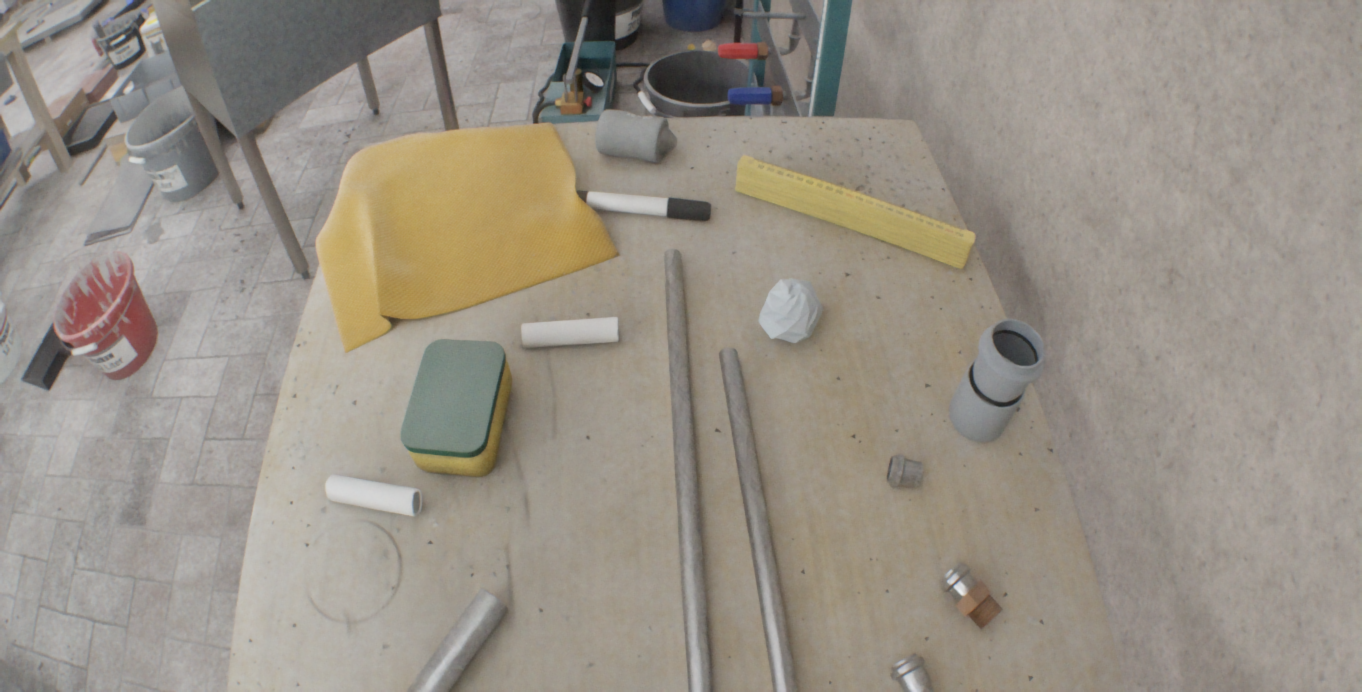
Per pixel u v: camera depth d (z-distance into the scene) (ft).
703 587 1.481
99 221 6.094
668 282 1.998
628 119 2.297
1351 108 0.836
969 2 2.460
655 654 1.419
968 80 2.587
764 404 1.813
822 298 2.035
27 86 5.653
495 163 2.376
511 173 2.342
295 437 1.694
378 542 1.537
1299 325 1.069
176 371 4.926
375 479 1.637
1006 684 1.366
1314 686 0.909
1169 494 1.536
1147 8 1.431
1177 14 1.318
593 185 2.310
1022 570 1.536
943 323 1.994
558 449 1.716
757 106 4.009
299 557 1.492
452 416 1.596
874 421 1.789
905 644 1.435
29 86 5.695
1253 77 1.107
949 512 1.633
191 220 6.086
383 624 1.415
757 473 1.647
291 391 1.781
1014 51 2.188
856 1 3.850
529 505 1.621
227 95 4.017
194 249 5.819
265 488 1.595
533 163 2.374
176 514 4.151
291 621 1.391
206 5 3.483
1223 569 1.291
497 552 1.544
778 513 1.630
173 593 3.780
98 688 3.210
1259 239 1.177
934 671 1.394
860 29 3.848
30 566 3.635
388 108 7.157
